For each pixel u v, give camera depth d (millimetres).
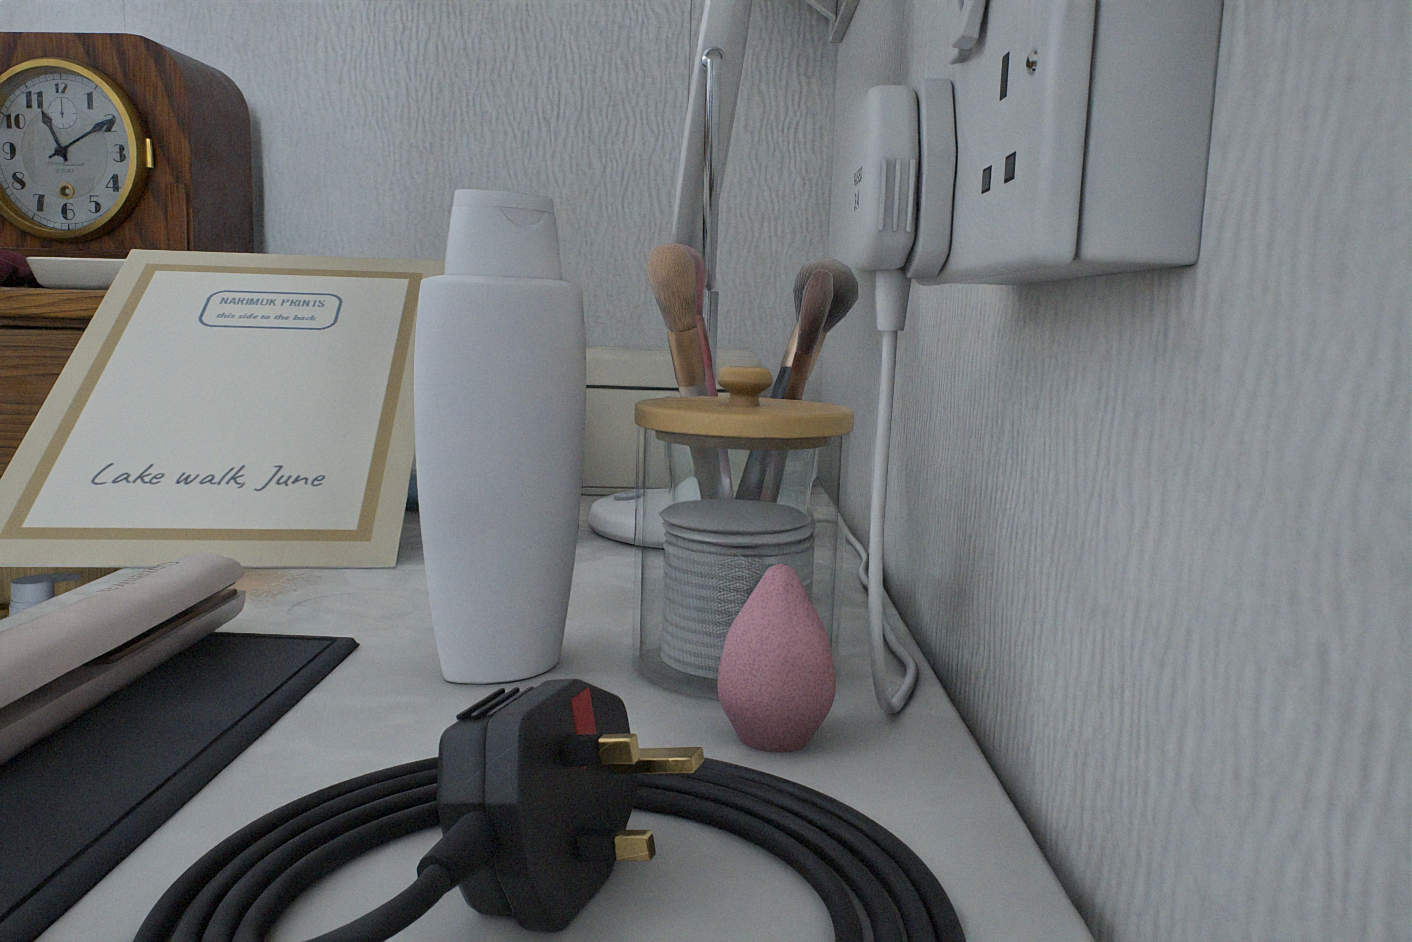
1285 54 193
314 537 573
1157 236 224
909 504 552
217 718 345
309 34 1014
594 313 1044
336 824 273
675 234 616
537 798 232
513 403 377
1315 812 175
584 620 481
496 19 1007
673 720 365
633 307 1042
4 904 236
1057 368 317
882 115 311
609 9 1003
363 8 1009
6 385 771
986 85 273
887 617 501
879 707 383
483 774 233
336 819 275
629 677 407
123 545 558
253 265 754
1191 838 220
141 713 347
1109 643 269
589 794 254
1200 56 219
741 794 296
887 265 323
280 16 1012
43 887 243
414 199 1033
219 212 934
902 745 350
